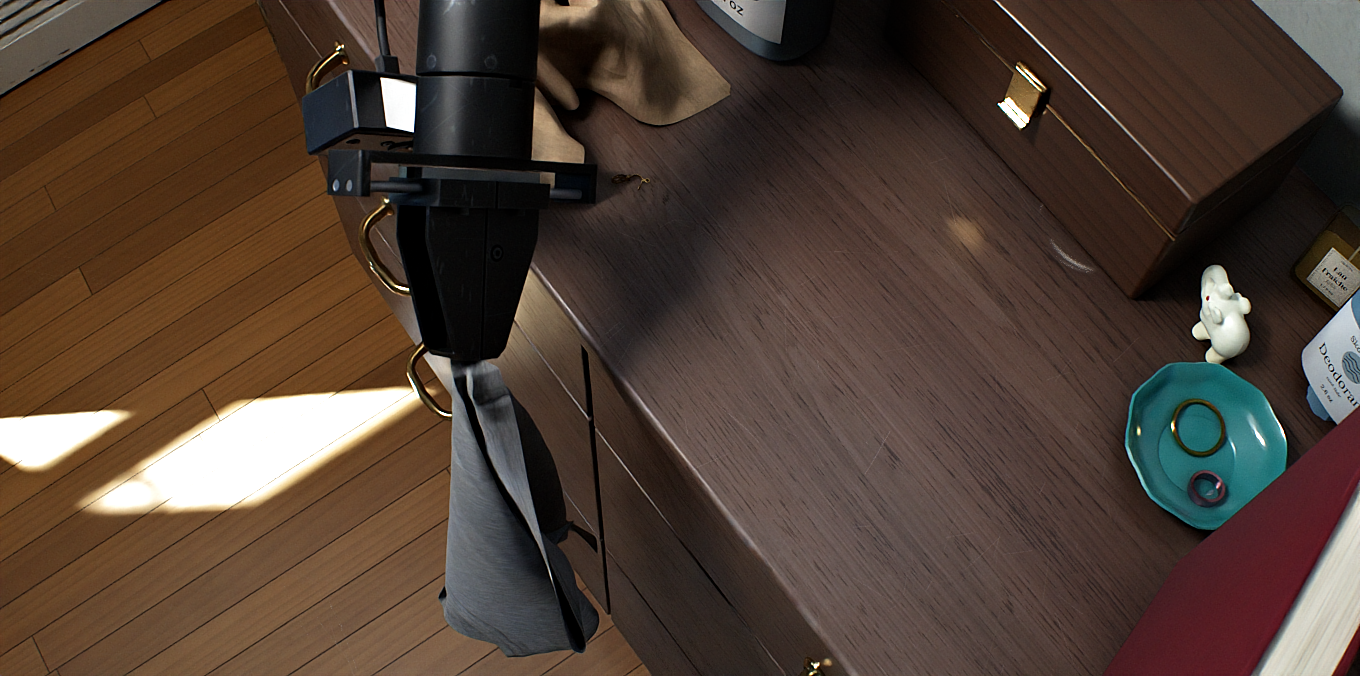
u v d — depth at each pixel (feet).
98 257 5.527
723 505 2.123
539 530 2.170
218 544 4.892
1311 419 2.206
